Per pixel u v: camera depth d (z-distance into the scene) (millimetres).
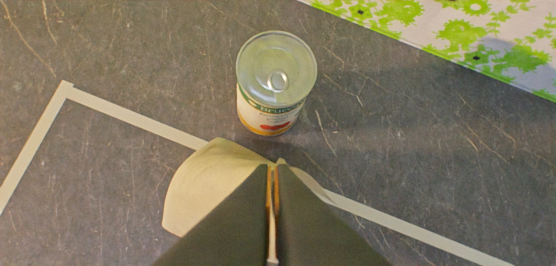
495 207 443
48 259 381
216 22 467
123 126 422
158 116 429
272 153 432
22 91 421
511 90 486
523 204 448
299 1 486
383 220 426
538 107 483
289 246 94
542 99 487
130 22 455
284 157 432
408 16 439
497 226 438
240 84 334
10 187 394
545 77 450
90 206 397
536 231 441
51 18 446
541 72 445
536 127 476
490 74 483
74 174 404
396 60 479
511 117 476
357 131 450
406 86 471
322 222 106
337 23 484
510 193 450
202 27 463
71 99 424
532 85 473
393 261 415
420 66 481
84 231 391
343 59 472
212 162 282
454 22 421
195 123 432
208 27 464
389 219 427
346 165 438
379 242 419
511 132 470
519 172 458
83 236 389
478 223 436
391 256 417
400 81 472
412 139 454
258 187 131
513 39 412
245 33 467
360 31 485
